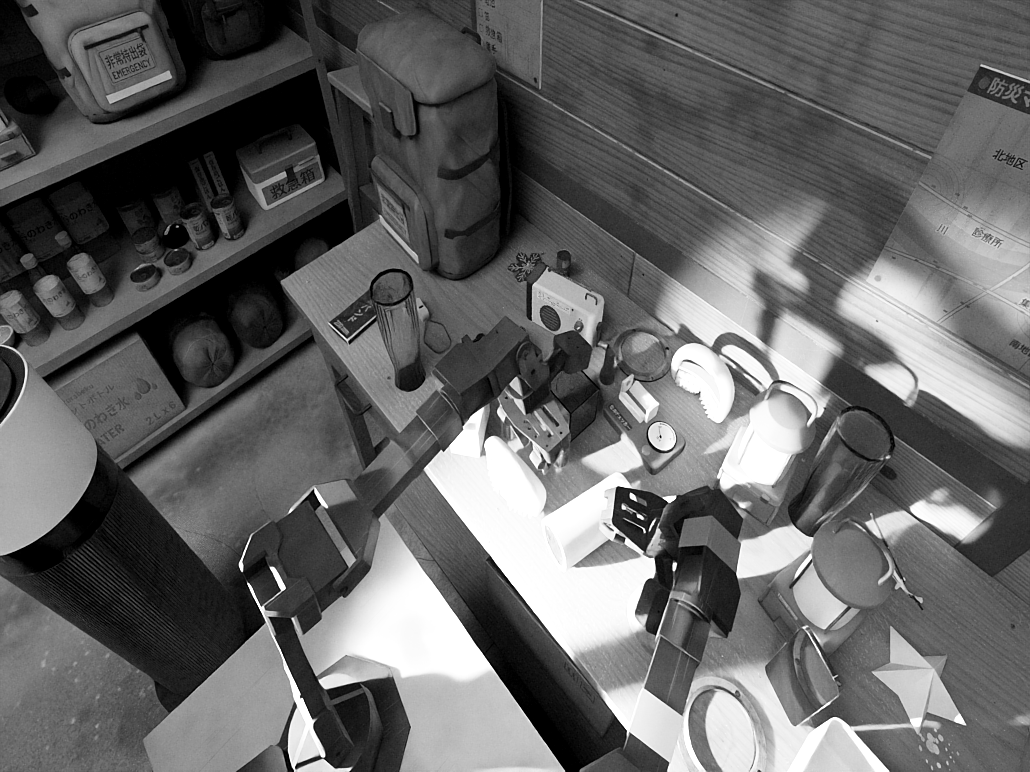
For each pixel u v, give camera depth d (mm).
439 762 818
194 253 1790
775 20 738
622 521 676
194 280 1729
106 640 1174
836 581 671
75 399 1642
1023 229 630
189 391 1987
